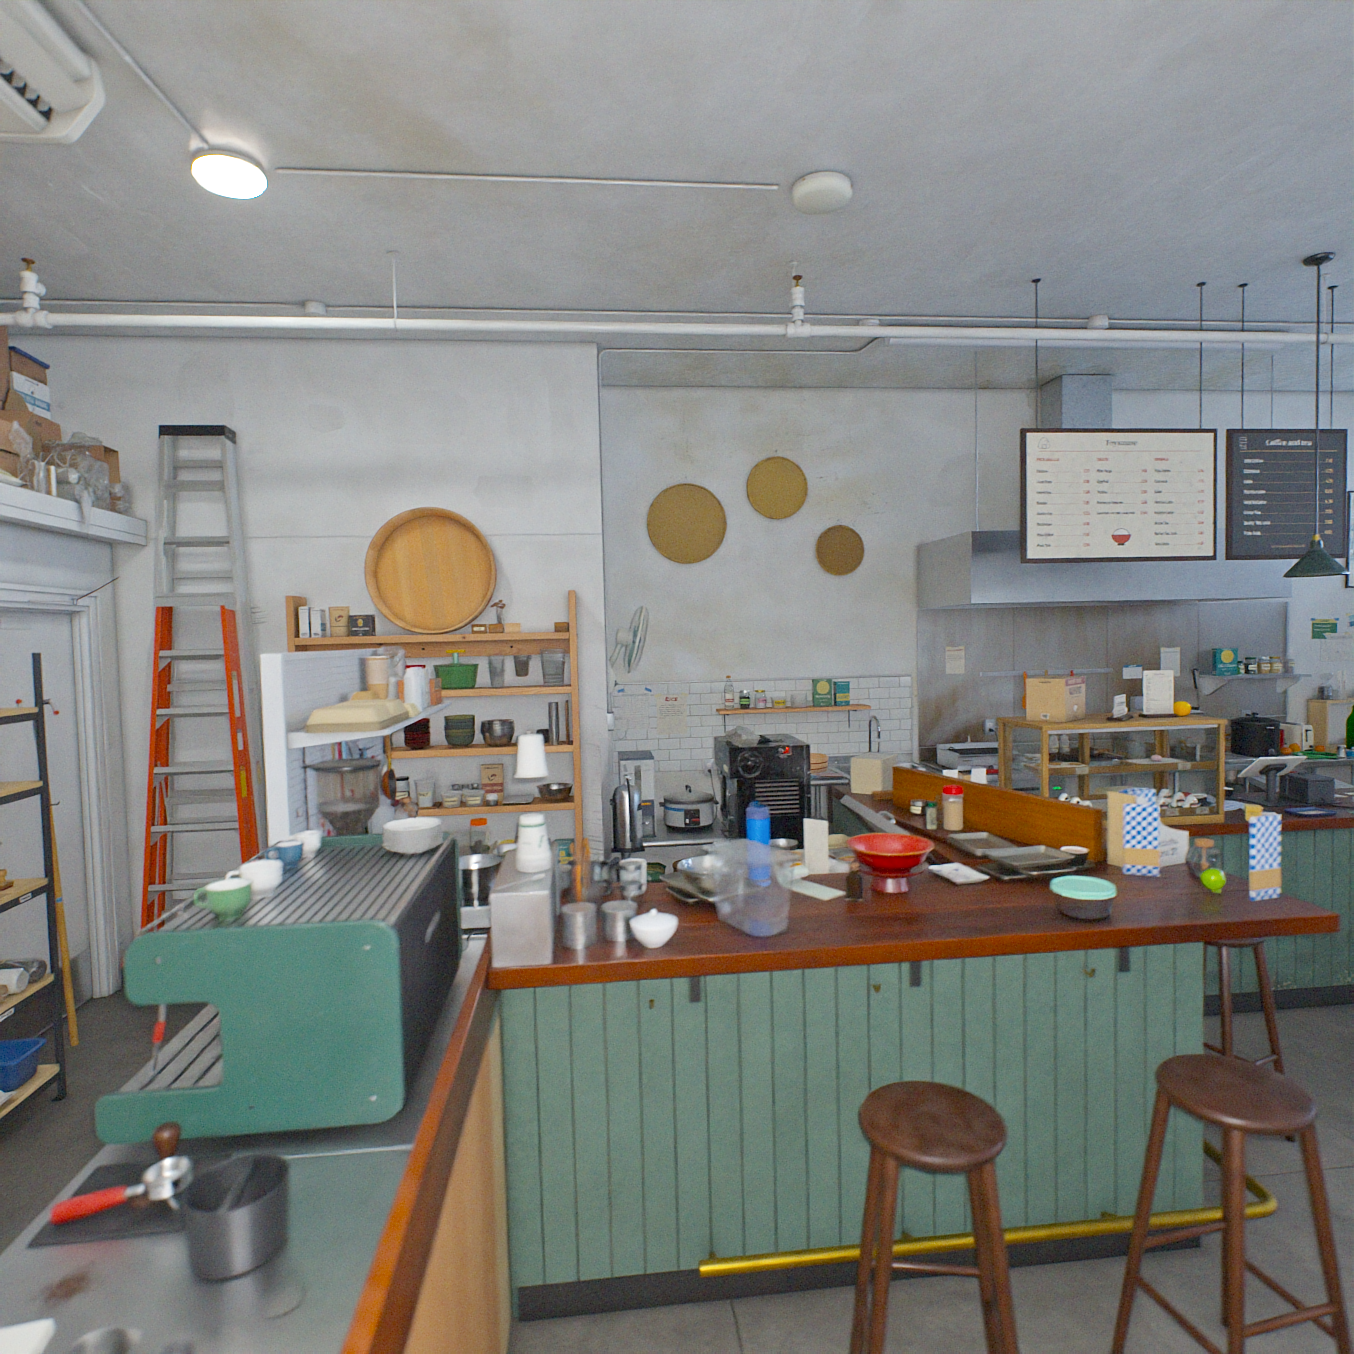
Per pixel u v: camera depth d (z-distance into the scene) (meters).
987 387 6.024
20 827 3.964
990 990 2.388
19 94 2.285
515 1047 2.249
